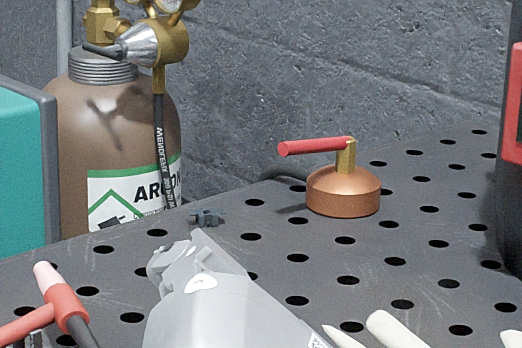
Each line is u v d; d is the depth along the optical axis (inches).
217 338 14.08
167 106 51.37
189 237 34.47
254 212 36.47
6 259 32.55
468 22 47.66
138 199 50.69
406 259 33.45
